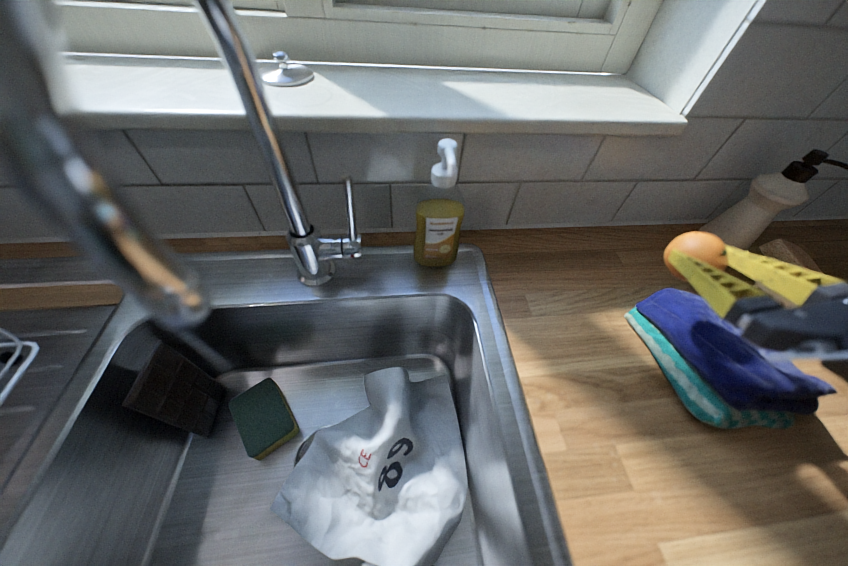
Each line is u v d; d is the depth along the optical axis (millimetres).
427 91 398
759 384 301
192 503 400
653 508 290
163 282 135
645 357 390
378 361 538
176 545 374
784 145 464
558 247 507
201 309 156
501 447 318
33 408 311
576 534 274
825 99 412
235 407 446
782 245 457
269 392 463
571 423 334
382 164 412
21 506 260
